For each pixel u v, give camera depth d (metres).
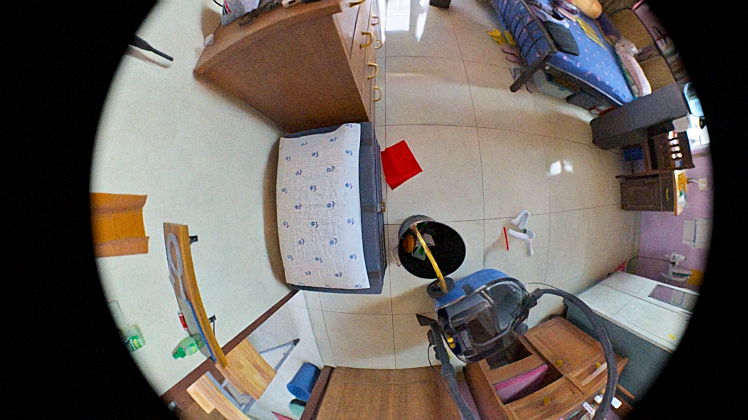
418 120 0.978
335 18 0.218
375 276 0.608
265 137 0.546
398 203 0.960
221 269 0.315
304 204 0.501
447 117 0.981
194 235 0.242
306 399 0.642
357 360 0.916
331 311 0.932
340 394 0.640
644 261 0.749
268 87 0.364
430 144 0.973
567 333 0.652
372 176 0.624
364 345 0.923
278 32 0.203
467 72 0.997
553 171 0.978
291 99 0.455
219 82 0.259
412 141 0.973
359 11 0.373
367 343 0.924
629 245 0.966
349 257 0.517
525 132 0.987
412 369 0.892
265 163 0.560
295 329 0.919
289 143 0.550
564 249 0.958
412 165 0.963
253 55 0.233
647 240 0.755
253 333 0.907
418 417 0.495
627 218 0.977
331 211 0.505
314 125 0.676
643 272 0.730
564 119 0.997
